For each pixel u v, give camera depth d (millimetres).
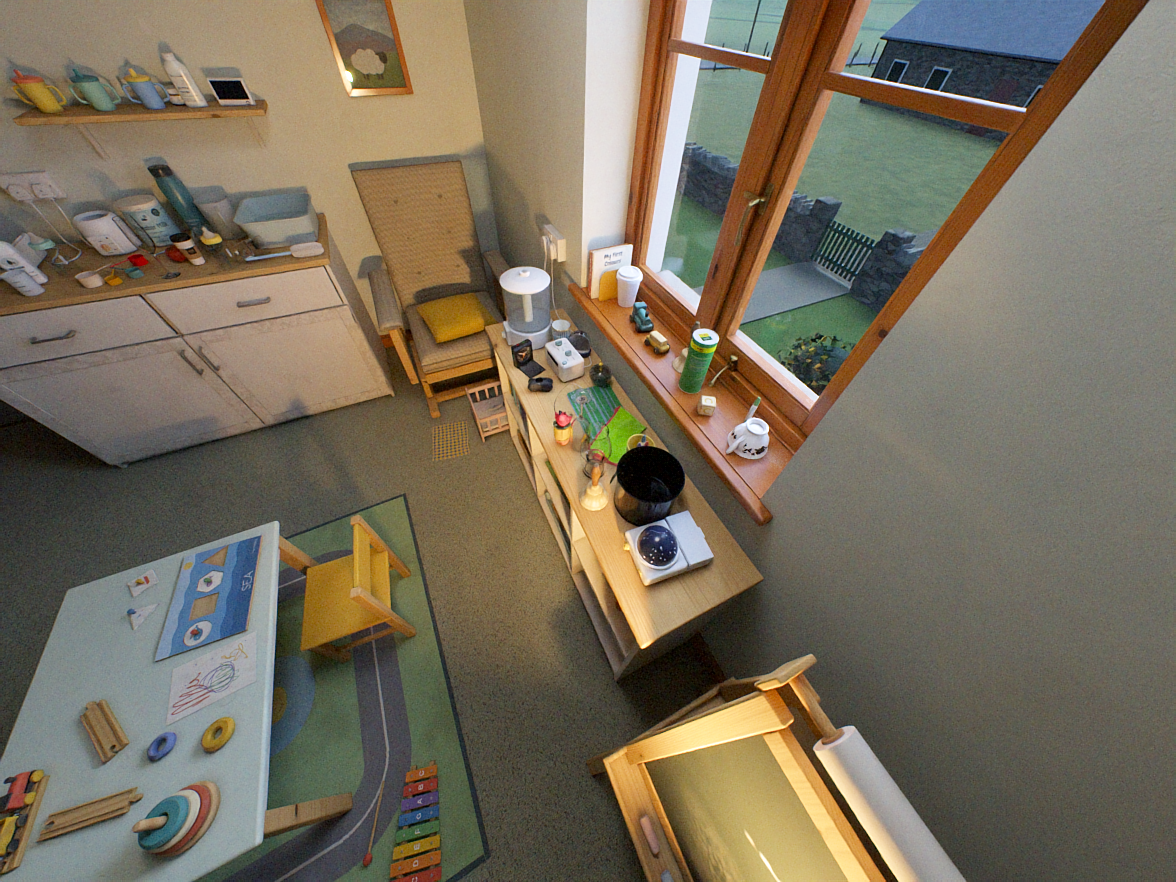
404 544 1716
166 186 1571
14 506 1784
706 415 1043
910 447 547
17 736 890
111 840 791
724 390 1109
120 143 1538
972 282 433
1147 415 353
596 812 1191
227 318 1647
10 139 1429
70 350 1504
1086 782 485
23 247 1485
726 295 1035
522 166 1623
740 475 919
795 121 734
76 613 1055
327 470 1960
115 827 803
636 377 1262
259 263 1603
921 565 586
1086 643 442
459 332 1955
